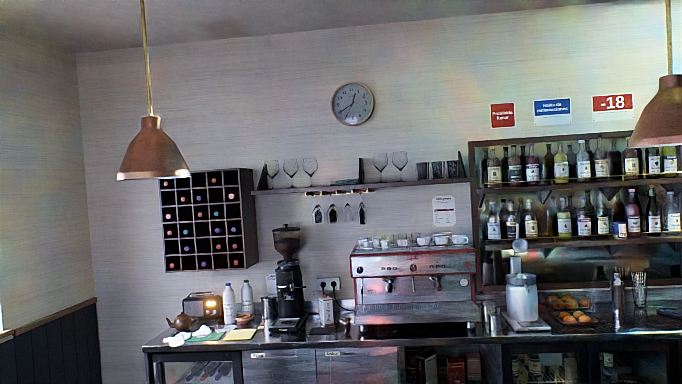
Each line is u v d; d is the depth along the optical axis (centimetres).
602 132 304.3
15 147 281.6
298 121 327.3
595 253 309.6
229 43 330.2
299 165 328.4
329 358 269.7
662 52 301.9
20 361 274.5
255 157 331.4
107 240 344.8
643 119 102.9
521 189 293.3
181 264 308.0
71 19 276.9
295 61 326.0
